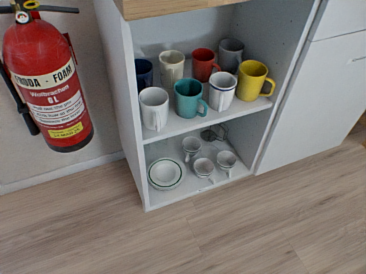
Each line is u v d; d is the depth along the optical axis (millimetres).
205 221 1173
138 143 781
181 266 1058
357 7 703
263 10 835
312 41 734
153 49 966
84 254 1073
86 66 950
